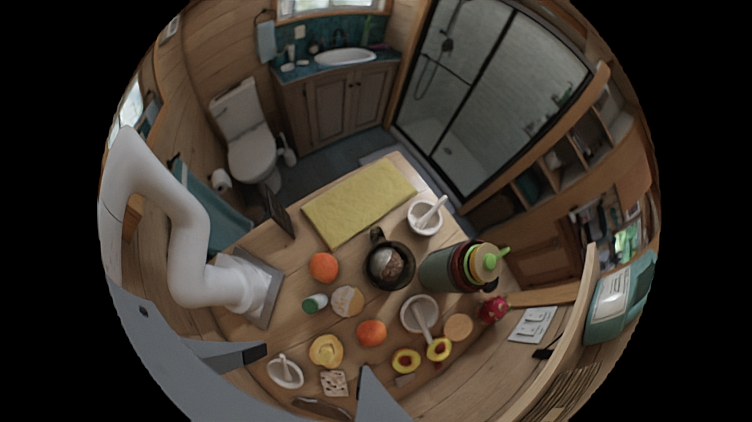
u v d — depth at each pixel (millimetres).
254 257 398
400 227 511
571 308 189
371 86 1247
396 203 522
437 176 1629
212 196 529
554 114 508
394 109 1577
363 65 992
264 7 359
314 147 1495
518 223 1050
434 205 501
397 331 403
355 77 1076
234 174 925
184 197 131
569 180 662
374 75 1158
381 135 1813
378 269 371
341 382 310
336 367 338
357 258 460
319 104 1128
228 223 630
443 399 243
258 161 983
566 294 233
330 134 1491
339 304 397
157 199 82
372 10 864
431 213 486
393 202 522
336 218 479
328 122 1343
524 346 236
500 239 1270
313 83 926
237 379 190
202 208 179
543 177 1060
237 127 1007
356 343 376
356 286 433
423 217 490
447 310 442
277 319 360
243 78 812
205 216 185
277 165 1496
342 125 1486
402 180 554
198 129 638
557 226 868
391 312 421
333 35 945
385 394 55
